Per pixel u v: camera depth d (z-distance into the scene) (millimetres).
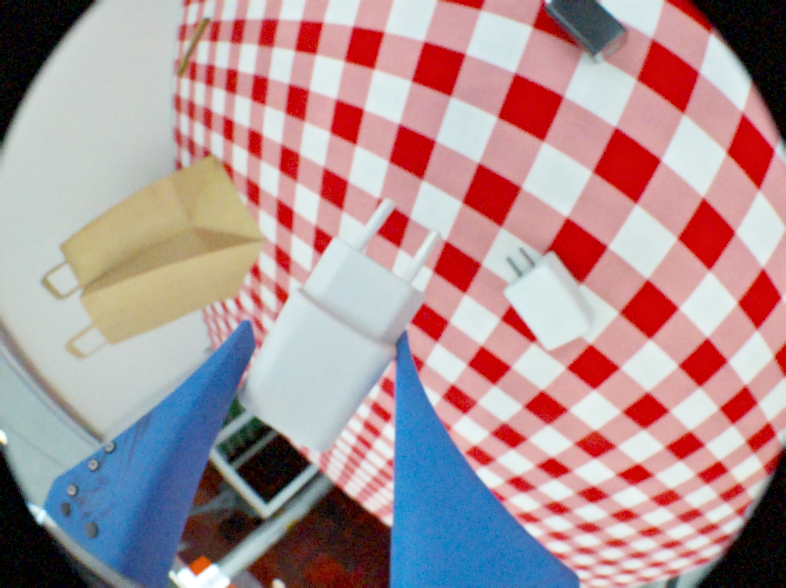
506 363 293
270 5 236
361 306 100
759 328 121
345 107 260
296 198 360
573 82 150
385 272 99
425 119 226
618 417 238
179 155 519
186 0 296
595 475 282
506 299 262
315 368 96
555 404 278
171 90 437
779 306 102
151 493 50
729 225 121
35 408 974
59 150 295
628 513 271
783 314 99
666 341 184
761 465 123
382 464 589
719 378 158
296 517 2317
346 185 306
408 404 84
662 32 90
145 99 401
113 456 53
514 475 366
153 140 476
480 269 264
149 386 834
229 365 97
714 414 167
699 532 197
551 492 339
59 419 480
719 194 119
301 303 94
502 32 157
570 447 289
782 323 101
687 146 122
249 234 435
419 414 81
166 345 828
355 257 99
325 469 879
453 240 266
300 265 419
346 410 99
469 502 58
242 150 382
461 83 194
